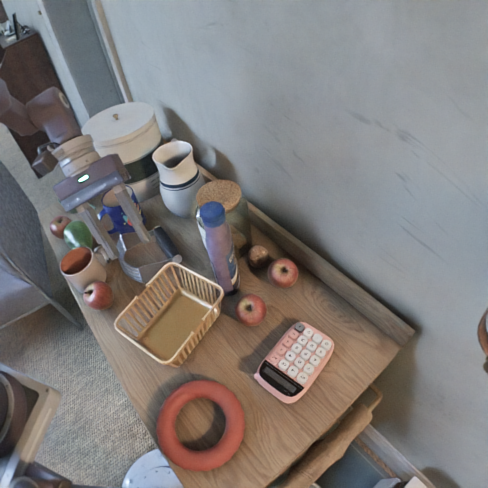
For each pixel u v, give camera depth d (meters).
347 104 0.406
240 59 0.521
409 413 0.736
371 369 0.534
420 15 0.263
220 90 0.625
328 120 0.449
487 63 0.240
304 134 0.508
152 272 0.700
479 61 0.245
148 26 0.696
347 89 0.391
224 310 0.642
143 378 0.567
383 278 0.549
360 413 0.574
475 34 0.232
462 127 0.299
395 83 0.333
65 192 0.480
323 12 0.347
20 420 0.346
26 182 2.481
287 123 0.525
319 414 0.498
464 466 0.640
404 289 0.518
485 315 0.327
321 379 0.535
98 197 0.922
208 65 0.605
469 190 0.332
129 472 1.076
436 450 0.718
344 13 0.327
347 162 0.468
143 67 0.856
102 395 1.325
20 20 2.387
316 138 0.491
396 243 0.477
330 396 0.515
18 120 0.420
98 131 0.761
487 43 0.228
